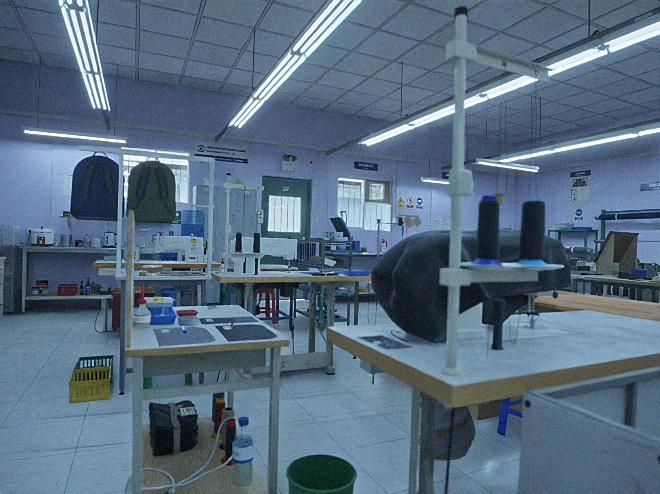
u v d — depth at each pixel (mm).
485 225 846
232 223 6357
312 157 7357
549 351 1026
